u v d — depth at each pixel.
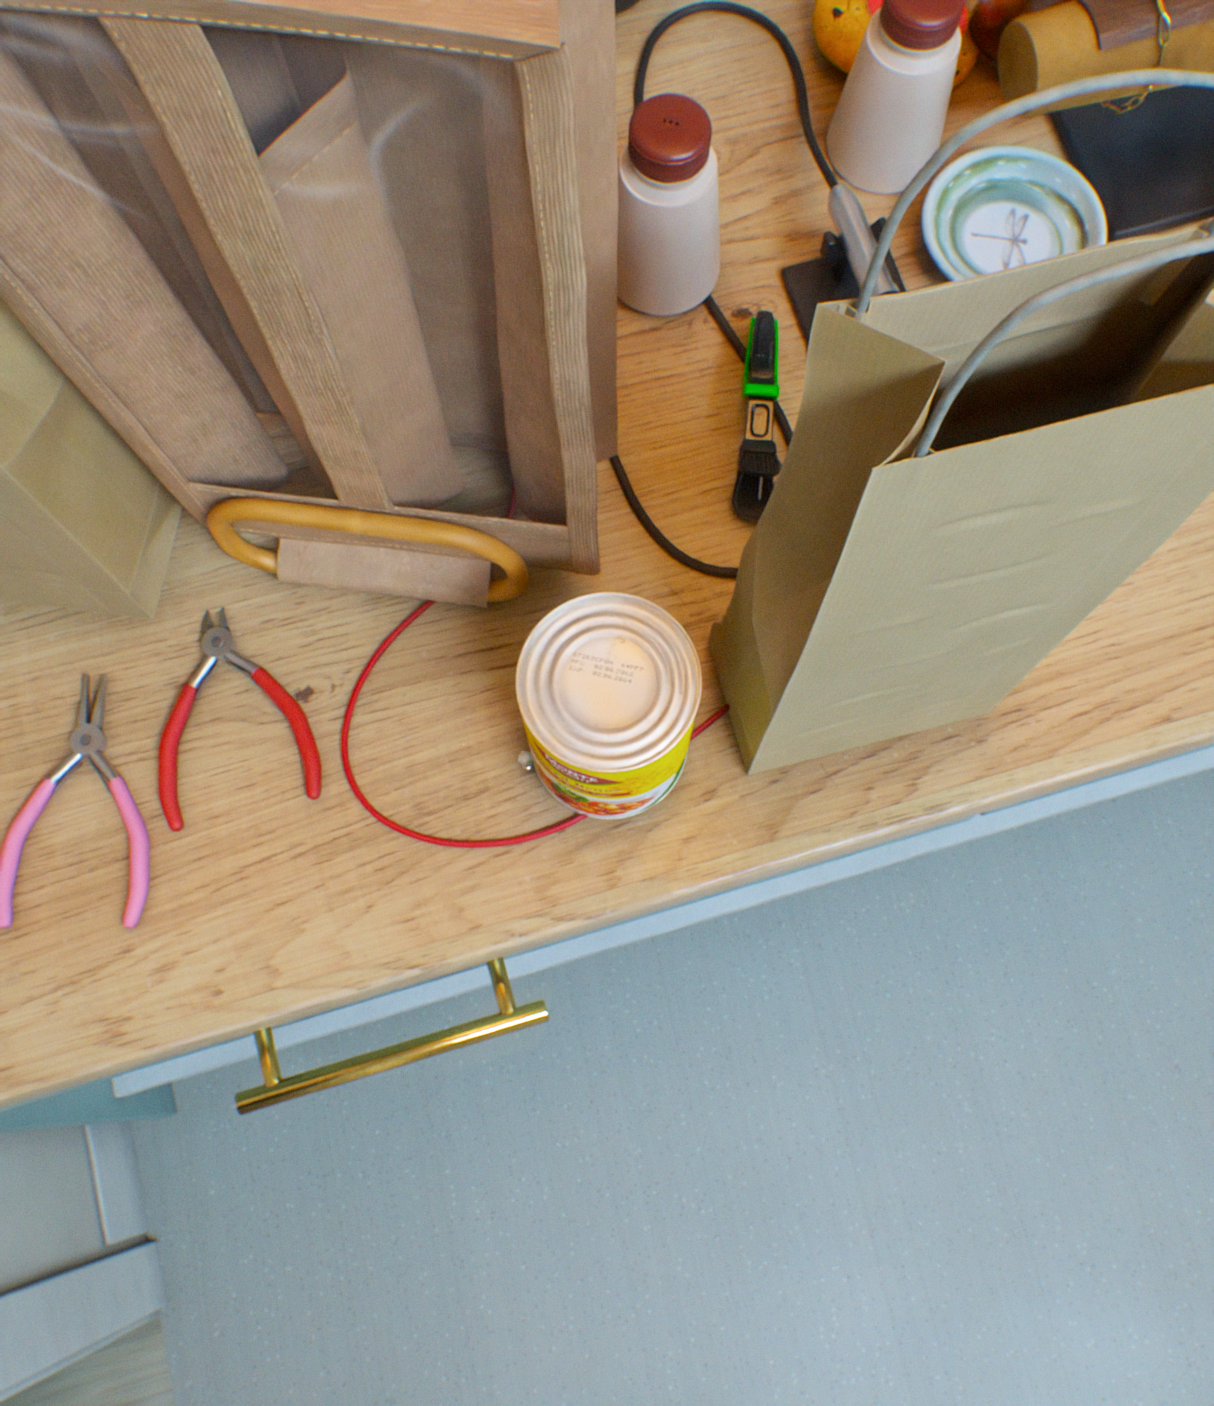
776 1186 1.426
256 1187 1.426
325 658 0.646
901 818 0.624
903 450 0.332
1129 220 0.703
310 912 0.612
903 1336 1.385
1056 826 1.534
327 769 0.631
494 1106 1.448
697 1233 1.413
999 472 0.343
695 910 1.328
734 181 0.721
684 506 0.668
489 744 0.634
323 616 0.652
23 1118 1.072
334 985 0.603
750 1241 1.411
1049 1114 1.446
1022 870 1.520
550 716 0.534
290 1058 1.462
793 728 0.560
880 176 0.706
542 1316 1.391
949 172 0.696
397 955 0.607
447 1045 0.691
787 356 0.692
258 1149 1.436
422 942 0.609
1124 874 1.518
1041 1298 1.395
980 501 0.356
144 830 0.617
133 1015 0.600
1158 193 0.707
